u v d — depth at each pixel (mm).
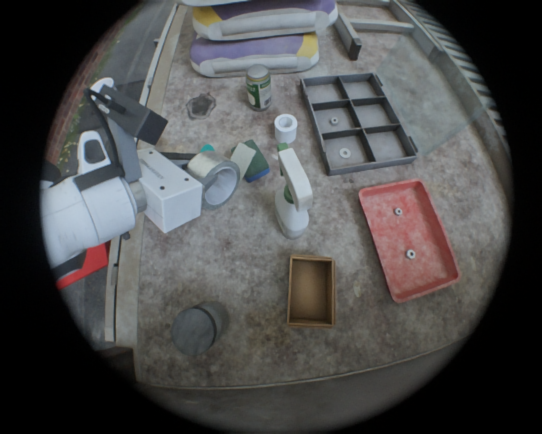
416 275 426
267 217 482
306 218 368
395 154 538
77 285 1259
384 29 740
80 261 232
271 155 544
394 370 335
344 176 520
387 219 474
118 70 2090
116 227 226
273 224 476
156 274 435
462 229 466
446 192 503
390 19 821
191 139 565
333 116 585
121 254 449
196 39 581
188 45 733
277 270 439
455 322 388
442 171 526
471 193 501
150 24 2468
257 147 515
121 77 2036
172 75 668
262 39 568
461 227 468
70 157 1660
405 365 343
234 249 455
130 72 2060
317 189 507
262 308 412
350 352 379
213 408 278
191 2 407
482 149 556
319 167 530
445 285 388
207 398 313
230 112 599
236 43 567
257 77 492
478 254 442
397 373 320
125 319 397
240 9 477
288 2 480
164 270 438
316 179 517
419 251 445
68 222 181
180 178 282
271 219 480
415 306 406
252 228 472
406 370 321
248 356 378
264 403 293
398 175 521
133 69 2077
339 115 587
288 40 572
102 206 207
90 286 1262
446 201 494
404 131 531
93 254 539
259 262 445
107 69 2118
